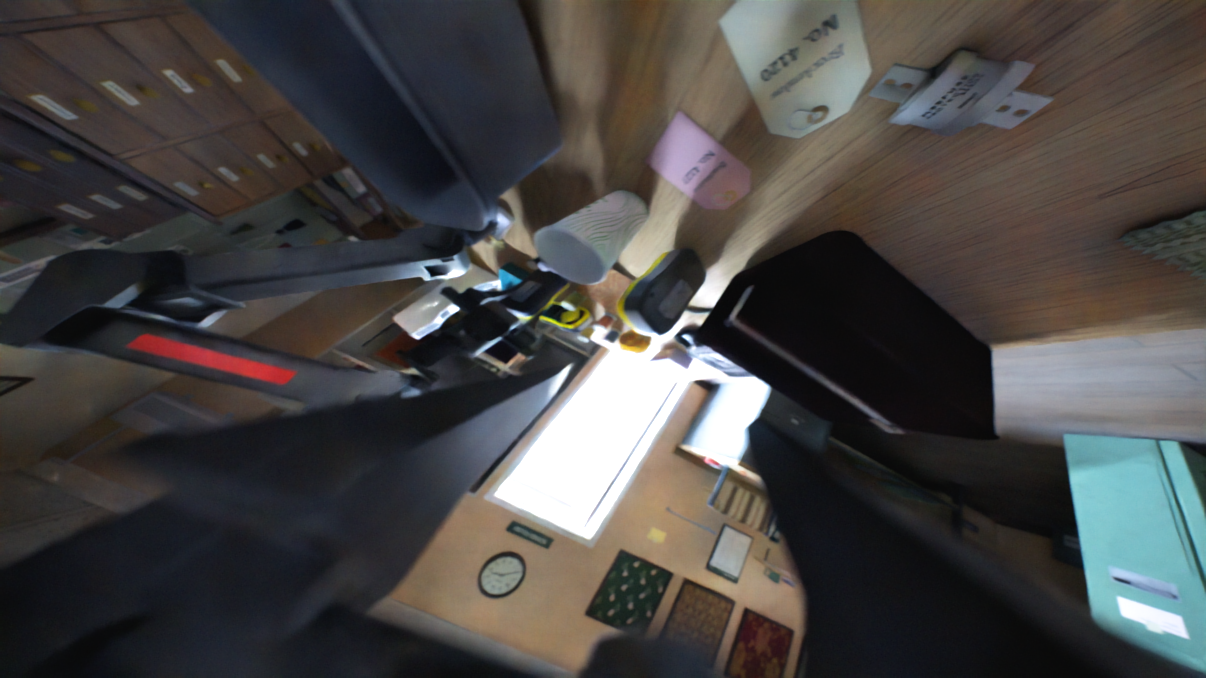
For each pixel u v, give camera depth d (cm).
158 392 168.5
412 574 177.2
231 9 14.6
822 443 205.3
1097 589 97.7
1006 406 130.6
